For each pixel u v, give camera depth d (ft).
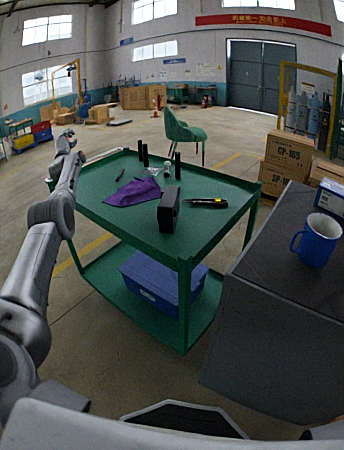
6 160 14.288
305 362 1.260
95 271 4.559
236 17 20.413
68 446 0.226
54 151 14.121
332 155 12.464
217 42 24.877
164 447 0.272
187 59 29.408
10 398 0.332
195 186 3.138
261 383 1.828
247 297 1.335
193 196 2.913
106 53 37.680
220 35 23.838
